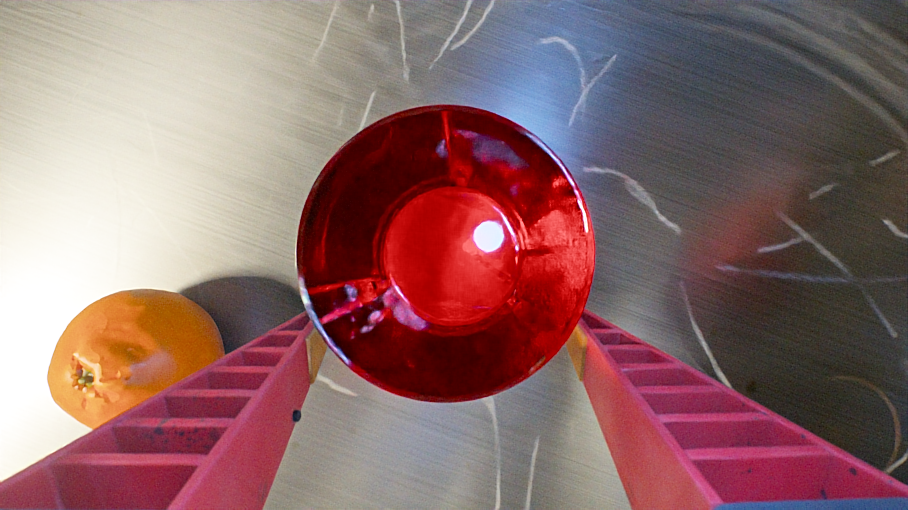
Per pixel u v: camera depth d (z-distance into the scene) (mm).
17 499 73
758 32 209
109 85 215
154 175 215
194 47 214
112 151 215
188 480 73
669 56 210
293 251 213
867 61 209
